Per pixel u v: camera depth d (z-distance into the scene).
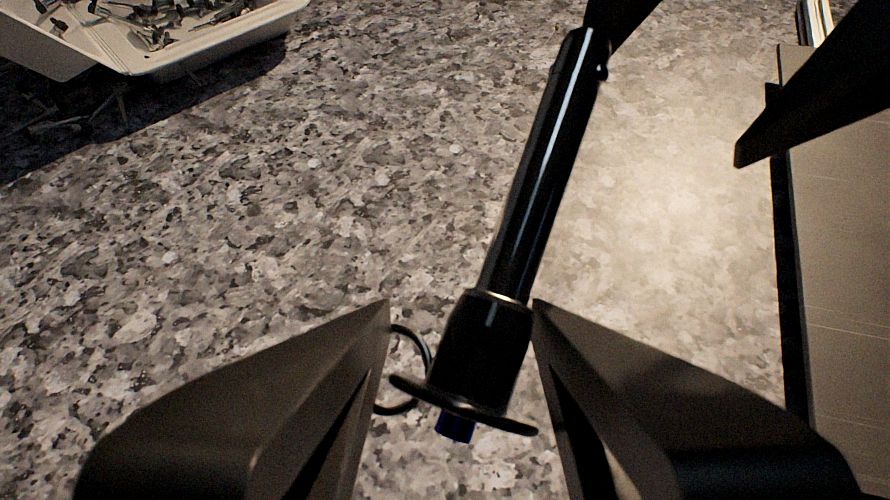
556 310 0.132
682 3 0.627
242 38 0.578
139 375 0.382
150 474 0.071
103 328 0.404
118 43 0.537
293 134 0.519
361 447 0.124
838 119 0.138
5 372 0.386
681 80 0.549
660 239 0.436
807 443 0.073
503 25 0.612
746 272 0.416
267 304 0.412
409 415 0.360
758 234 0.436
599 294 0.409
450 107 0.535
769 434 0.075
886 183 0.426
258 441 0.075
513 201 0.137
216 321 0.405
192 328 0.402
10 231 0.460
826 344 0.350
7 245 0.451
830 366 0.342
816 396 0.331
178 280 0.427
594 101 0.141
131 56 0.524
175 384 0.377
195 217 0.463
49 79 0.561
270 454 0.076
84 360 0.389
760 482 0.069
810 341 0.352
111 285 0.426
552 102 0.139
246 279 0.425
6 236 0.457
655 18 0.612
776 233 0.436
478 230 0.447
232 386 0.091
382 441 0.351
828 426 0.321
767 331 0.387
